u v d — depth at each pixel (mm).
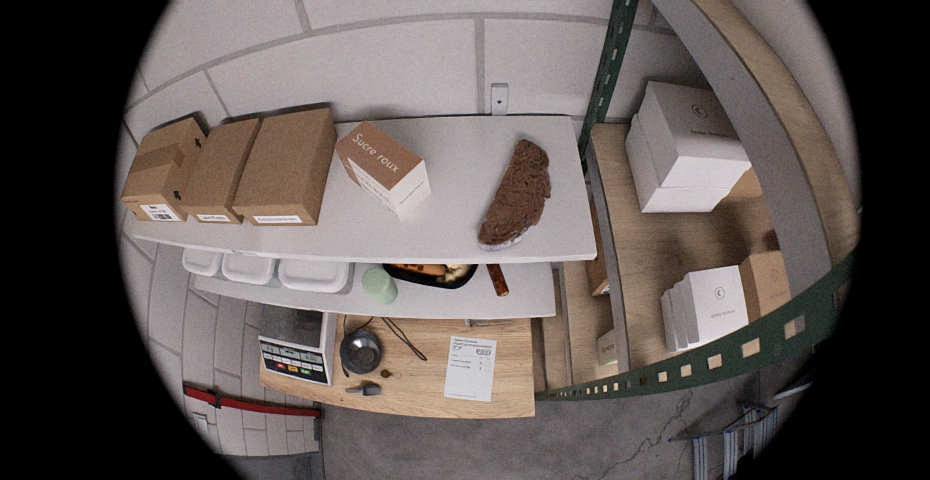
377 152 447
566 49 485
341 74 508
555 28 455
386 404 978
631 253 474
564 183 512
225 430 742
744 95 186
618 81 533
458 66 512
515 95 564
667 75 514
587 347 718
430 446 1563
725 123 425
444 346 1094
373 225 476
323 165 504
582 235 468
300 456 1237
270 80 496
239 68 460
